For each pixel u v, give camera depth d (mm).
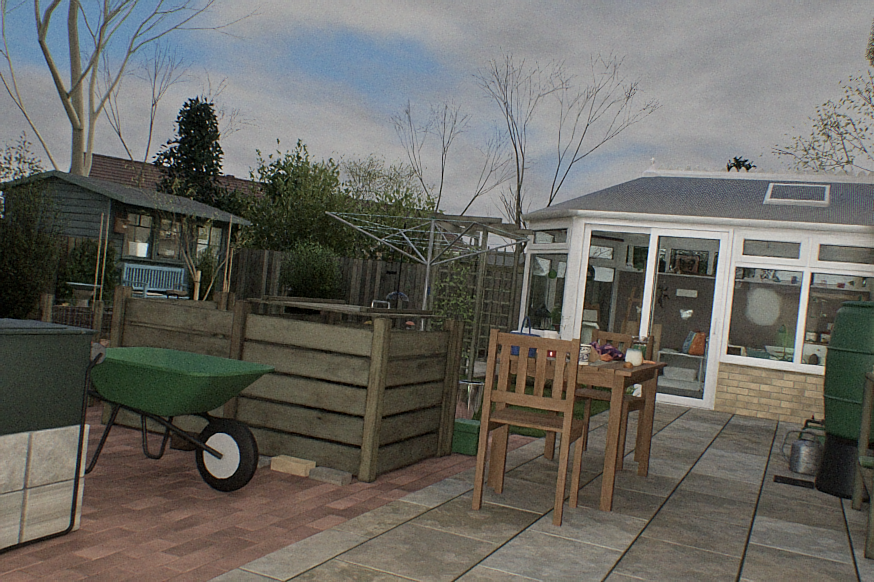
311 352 4404
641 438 5122
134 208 13611
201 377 3557
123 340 4957
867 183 9896
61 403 2939
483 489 4332
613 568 3268
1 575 2566
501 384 3901
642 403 5537
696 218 9264
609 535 3718
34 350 2814
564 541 3551
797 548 3845
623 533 3776
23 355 2776
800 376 8813
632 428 7130
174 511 3396
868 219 8750
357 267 14904
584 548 3481
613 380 4148
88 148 16314
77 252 12014
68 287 11941
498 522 3737
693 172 10772
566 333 9952
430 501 3976
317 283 14177
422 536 3404
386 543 3263
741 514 4394
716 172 10673
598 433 6652
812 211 9128
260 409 4528
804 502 4886
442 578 2936
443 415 5032
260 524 3339
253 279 15849
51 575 2605
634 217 9561
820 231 8835
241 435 3711
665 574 3250
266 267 15729
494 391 3906
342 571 2903
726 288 9183
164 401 3660
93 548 2877
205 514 3395
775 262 8998
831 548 3911
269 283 15689
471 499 4099
